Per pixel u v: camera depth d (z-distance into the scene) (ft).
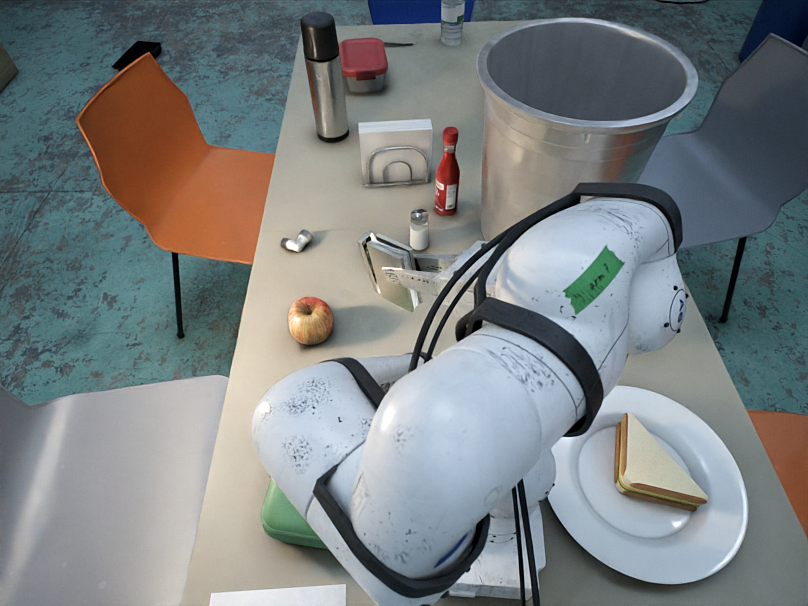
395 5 6.550
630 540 2.163
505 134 2.505
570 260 0.972
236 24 10.663
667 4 10.855
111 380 5.539
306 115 4.241
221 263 6.557
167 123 4.862
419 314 2.969
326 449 1.017
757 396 5.286
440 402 0.777
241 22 10.715
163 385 3.706
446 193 3.304
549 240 1.005
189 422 3.577
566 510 2.217
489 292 1.506
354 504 0.903
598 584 2.110
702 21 10.354
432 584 0.883
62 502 3.305
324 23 3.338
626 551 2.120
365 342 2.858
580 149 2.340
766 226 4.565
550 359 0.912
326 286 3.111
